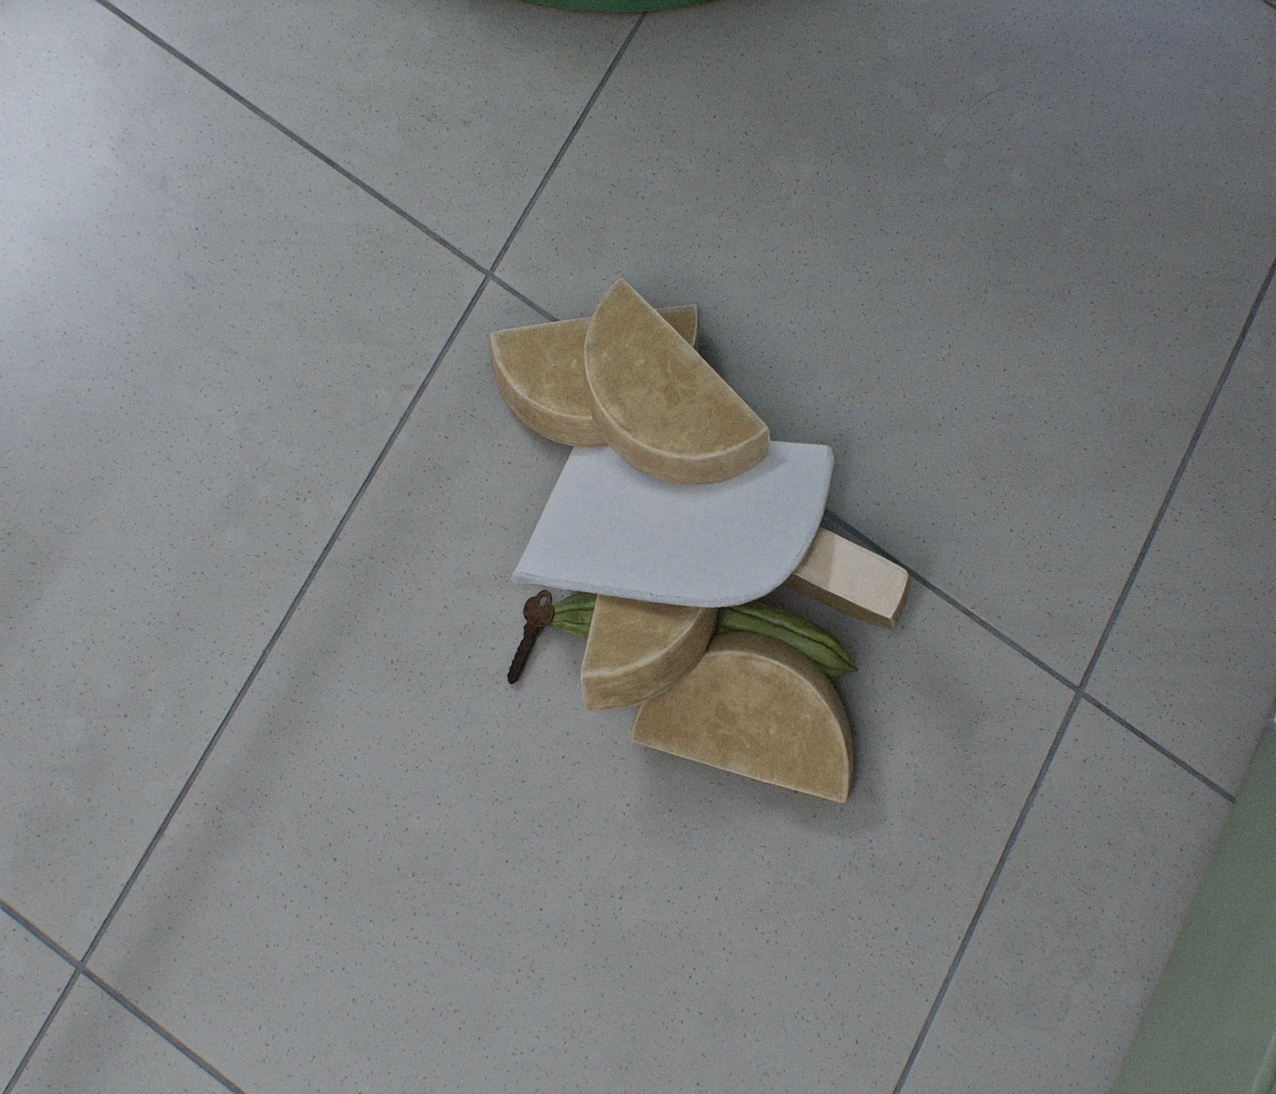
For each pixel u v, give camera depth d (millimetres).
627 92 1266
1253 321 1242
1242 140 1278
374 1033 1093
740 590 1063
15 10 1262
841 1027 1106
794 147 1261
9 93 1245
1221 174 1270
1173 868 1141
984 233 1250
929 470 1203
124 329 1204
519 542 1178
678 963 1112
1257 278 1250
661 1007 1105
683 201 1246
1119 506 1202
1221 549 1198
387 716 1144
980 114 1274
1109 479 1207
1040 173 1264
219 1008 1093
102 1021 1088
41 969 1094
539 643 1161
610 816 1134
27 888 1107
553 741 1145
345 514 1178
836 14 1290
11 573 1157
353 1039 1092
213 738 1137
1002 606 1181
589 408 1149
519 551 1176
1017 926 1127
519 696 1151
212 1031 1089
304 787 1130
